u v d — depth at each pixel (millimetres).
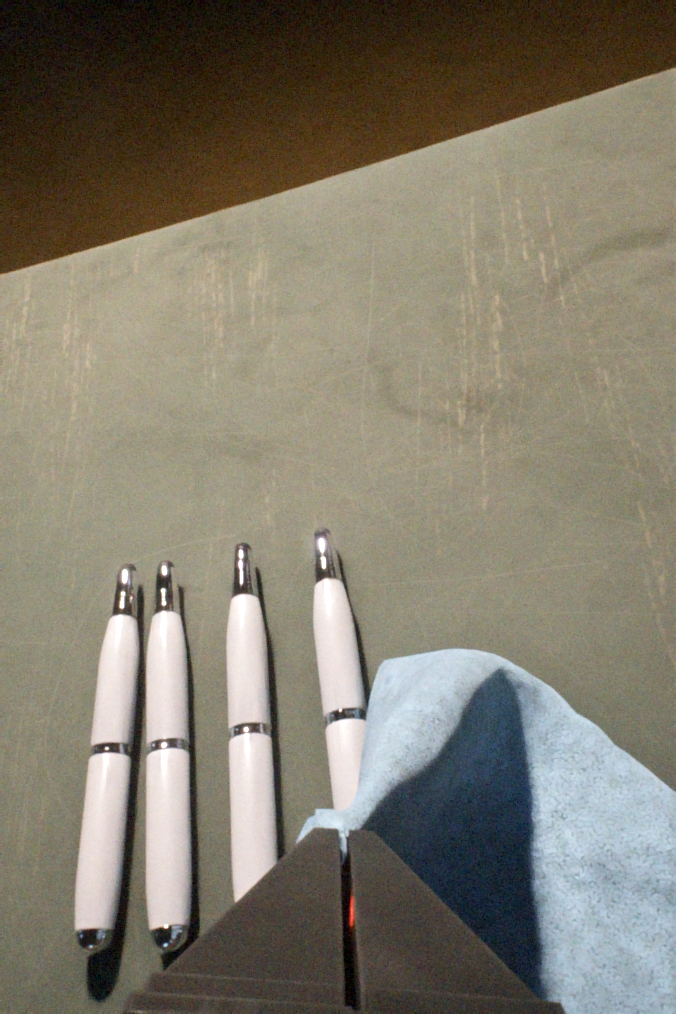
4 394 498
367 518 388
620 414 374
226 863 337
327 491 402
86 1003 330
